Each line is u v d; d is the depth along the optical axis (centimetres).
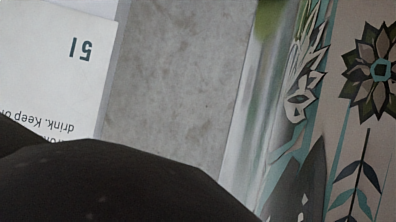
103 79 49.4
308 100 13.7
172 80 72.0
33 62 46.9
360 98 12.7
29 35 46.6
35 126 47.4
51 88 47.7
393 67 12.5
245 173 27.4
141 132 70.9
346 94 13.0
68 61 48.1
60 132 48.2
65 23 47.7
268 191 14.3
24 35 46.5
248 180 27.2
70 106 48.4
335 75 13.3
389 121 12.4
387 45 12.6
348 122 12.8
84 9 48.3
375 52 12.7
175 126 72.6
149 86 70.9
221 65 74.6
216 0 73.6
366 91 12.7
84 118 49.0
